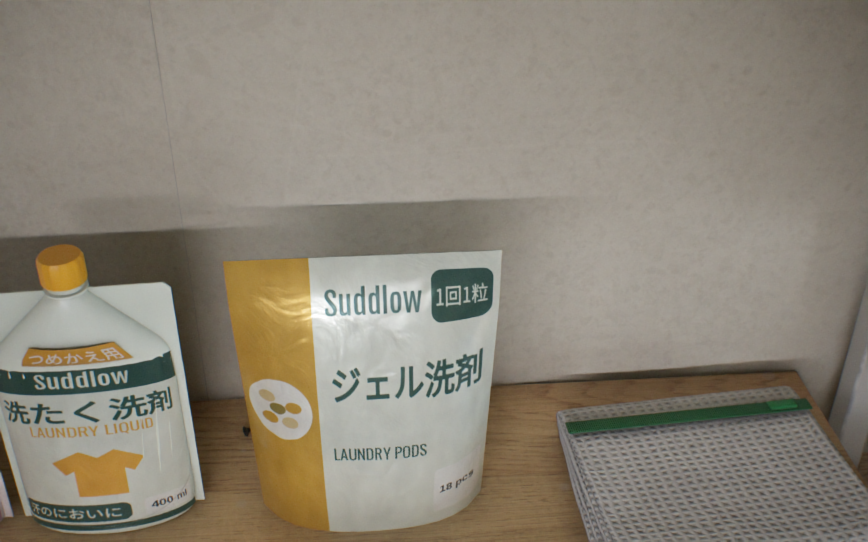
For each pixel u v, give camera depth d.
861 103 0.720
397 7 0.655
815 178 0.750
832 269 0.795
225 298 0.762
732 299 0.802
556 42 0.676
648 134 0.719
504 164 0.722
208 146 0.695
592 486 0.684
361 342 0.625
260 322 0.621
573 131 0.712
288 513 0.688
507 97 0.694
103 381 0.628
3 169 0.691
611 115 0.708
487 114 0.700
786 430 0.734
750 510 0.667
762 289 0.800
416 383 0.636
